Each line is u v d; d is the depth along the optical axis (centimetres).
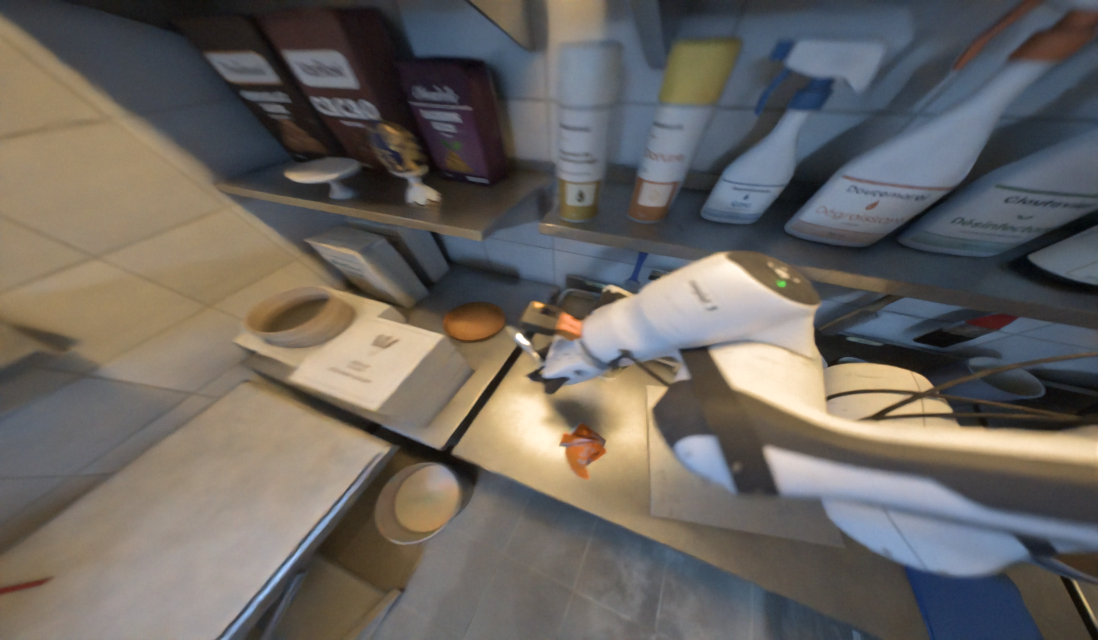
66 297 50.1
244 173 63.8
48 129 43.0
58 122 43.4
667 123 30.6
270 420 66.2
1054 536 11.0
